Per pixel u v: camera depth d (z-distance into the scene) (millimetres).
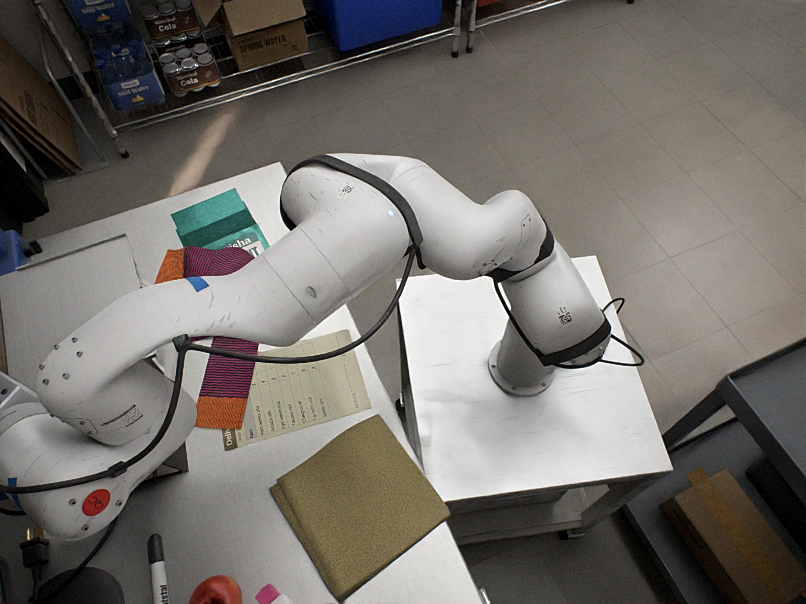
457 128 2425
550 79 2570
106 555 764
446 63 2636
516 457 1011
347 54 2678
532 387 1065
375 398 869
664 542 1446
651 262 2070
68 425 519
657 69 2593
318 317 529
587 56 2645
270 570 751
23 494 466
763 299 1986
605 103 2487
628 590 1542
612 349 1113
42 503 452
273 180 1091
